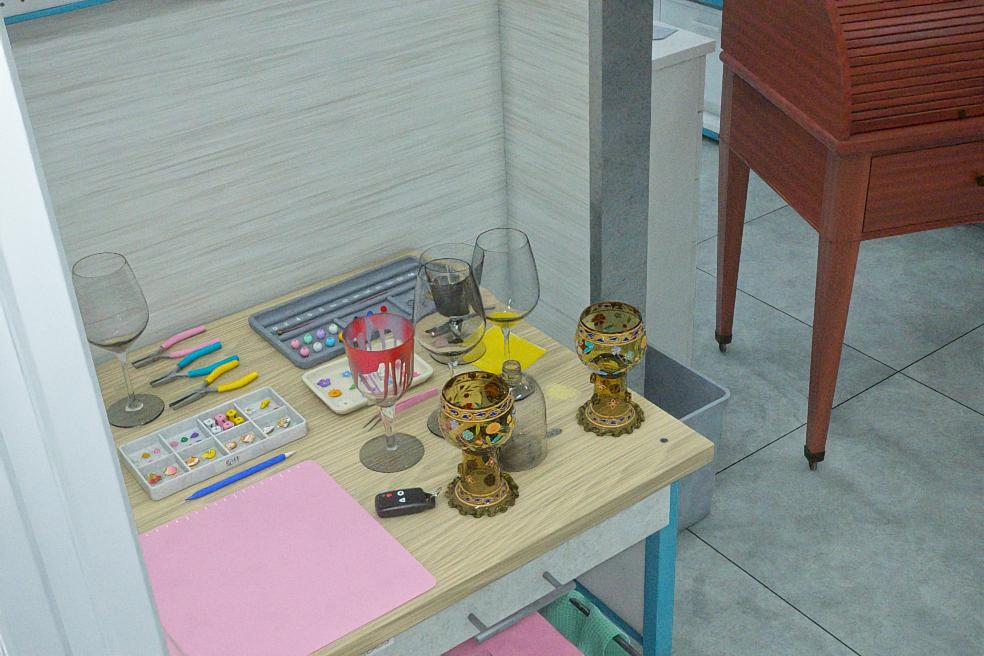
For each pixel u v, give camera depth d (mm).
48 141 1577
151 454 1550
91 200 1645
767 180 2582
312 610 1303
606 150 1840
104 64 1580
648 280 2585
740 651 2229
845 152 2223
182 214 1736
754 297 3304
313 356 1711
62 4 1499
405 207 1972
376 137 1883
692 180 2540
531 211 2049
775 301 3281
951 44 2246
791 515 2541
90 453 230
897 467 2659
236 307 1855
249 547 1393
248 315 1843
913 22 2237
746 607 2322
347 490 1476
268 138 1769
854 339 3104
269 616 1298
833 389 2538
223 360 1719
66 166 1605
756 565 2418
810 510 2551
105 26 1561
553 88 1878
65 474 229
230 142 1735
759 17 2467
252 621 1293
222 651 1258
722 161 2810
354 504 1450
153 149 1669
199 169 1723
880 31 2222
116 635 252
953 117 2279
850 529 2496
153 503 1471
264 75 1724
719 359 3053
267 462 1518
